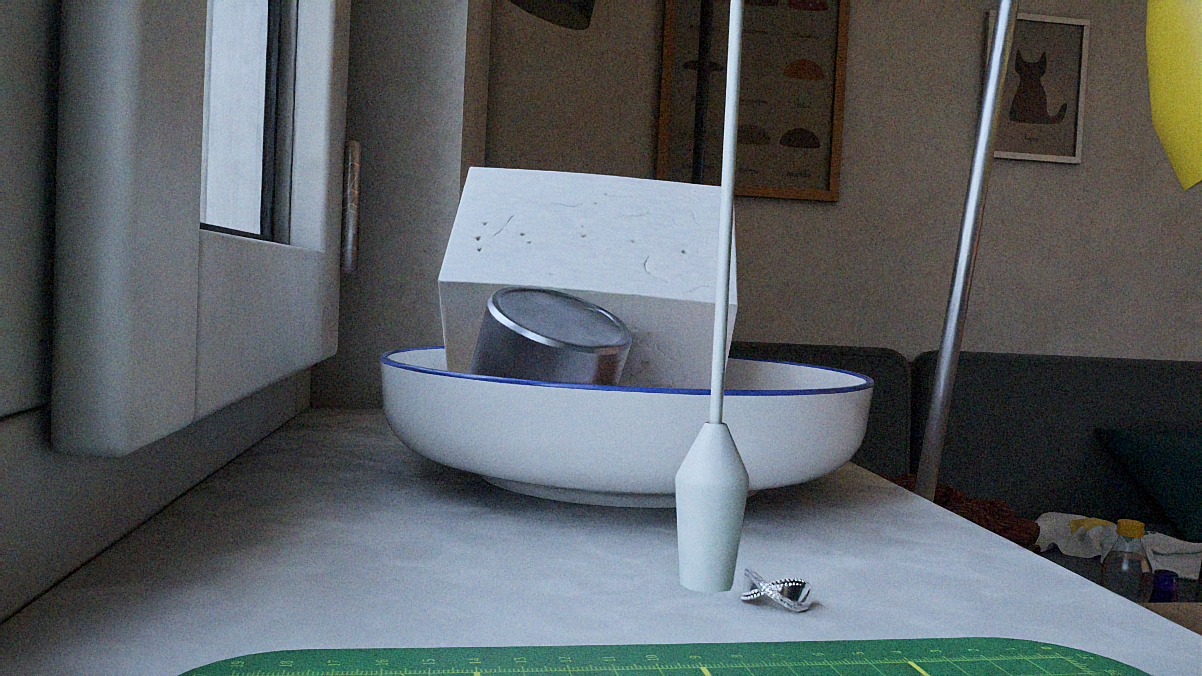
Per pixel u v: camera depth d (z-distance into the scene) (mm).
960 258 589
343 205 593
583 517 369
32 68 233
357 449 489
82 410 246
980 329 2752
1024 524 1953
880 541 354
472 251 439
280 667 207
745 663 223
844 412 382
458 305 436
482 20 1237
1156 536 2018
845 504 416
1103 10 2741
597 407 343
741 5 176
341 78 567
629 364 454
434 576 286
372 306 642
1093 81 2749
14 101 225
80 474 273
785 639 248
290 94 536
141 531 318
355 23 630
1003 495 2417
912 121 2693
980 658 232
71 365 245
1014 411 2434
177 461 362
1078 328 2787
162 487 346
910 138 2696
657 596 278
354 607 256
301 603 257
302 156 535
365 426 566
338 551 307
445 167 642
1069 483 2431
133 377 250
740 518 177
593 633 246
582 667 216
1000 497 2416
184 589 263
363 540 322
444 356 505
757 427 354
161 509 346
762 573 306
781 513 393
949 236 2725
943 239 2724
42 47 238
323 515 352
